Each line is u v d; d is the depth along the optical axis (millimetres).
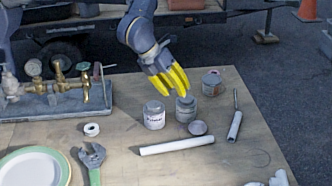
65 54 2712
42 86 1183
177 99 1138
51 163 977
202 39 3578
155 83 995
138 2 966
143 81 1360
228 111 1189
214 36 3639
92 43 3552
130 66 3129
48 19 2535
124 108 1214
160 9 2688
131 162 994
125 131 1111
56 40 2678
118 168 974
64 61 2795
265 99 2663
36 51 3447
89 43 3555
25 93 1193
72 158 1007
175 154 1019
